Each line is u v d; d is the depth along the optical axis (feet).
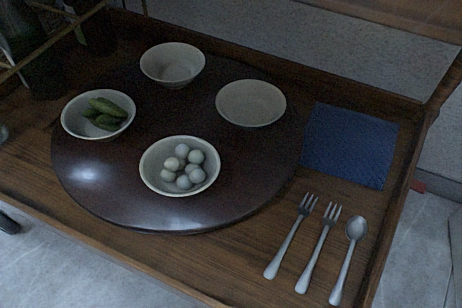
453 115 2.220
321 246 1.641
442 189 2.709
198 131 1.886
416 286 2.398
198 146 1.683
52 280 2.392
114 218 1.598
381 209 1.784
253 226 1.724
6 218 2.402
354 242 1.641
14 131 2.035
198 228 1.580
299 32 2.244
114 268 2.442
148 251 1.647
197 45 2.399
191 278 1.580
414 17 0.251
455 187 2.635
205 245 1.667
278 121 1.932
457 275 2.374
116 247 1.656
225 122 1.924
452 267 2.478
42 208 1.764
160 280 1.434
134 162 1.770
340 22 2.075
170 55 2.092
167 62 2.101
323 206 1.789
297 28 2.228
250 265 1.616
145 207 1.631
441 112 2.241
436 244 2.568
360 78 2.308
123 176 1.723
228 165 1.766
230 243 1.674
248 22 2.353
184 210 1.624
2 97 2.163
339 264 1.624
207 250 1.653
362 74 2.279
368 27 2.025
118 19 2.541
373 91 2.069
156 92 2.044
